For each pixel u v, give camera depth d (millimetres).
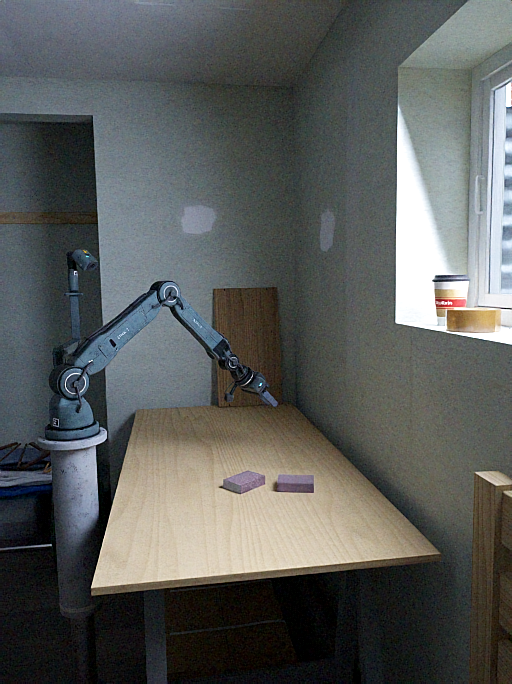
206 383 2623
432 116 1424
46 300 3180
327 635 2054
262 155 2550
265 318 2592
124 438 2591
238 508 1416
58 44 2046
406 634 1467
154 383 2585
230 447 1933
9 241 3117
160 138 2475
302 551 1187
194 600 1967
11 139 3063
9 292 3145
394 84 1424
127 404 2577
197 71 2335
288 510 1398
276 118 2542
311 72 2217
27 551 2739
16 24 1883
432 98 1419
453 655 1216
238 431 2136
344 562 1138
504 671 914
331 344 2068
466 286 1326
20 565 2604
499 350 1006
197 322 1671
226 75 2386
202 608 1918
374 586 1311
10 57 2156
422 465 1337
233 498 1482
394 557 1155
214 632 1786
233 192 2548
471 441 1112
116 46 2073
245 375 1780
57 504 1455
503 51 1291
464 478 1144
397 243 1446
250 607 1919
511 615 889
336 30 1881
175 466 1745
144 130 2461
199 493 1521
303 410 2554
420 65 1392
